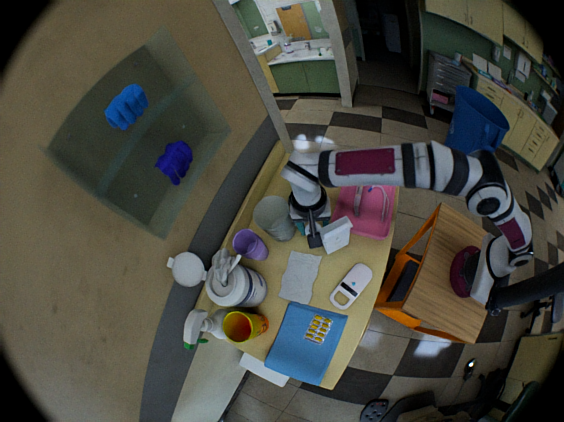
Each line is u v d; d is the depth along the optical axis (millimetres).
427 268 439
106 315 221
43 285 80
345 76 1632
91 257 203
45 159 85
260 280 488
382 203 526
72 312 136
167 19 167
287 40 1855
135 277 305
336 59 1470
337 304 436
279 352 405
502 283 170
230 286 403
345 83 1721
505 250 170
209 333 573
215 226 521
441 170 139
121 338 247
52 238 117
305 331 430
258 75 490
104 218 229
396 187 535
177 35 216
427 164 150
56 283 114
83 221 185
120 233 266
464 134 861
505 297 127
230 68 393
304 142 1931
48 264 102
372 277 446
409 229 1206
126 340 260
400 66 2360
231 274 416
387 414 535
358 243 501
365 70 2468
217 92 393
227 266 391
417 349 774
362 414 612
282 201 642
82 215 182
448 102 1393
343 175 227
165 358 373
